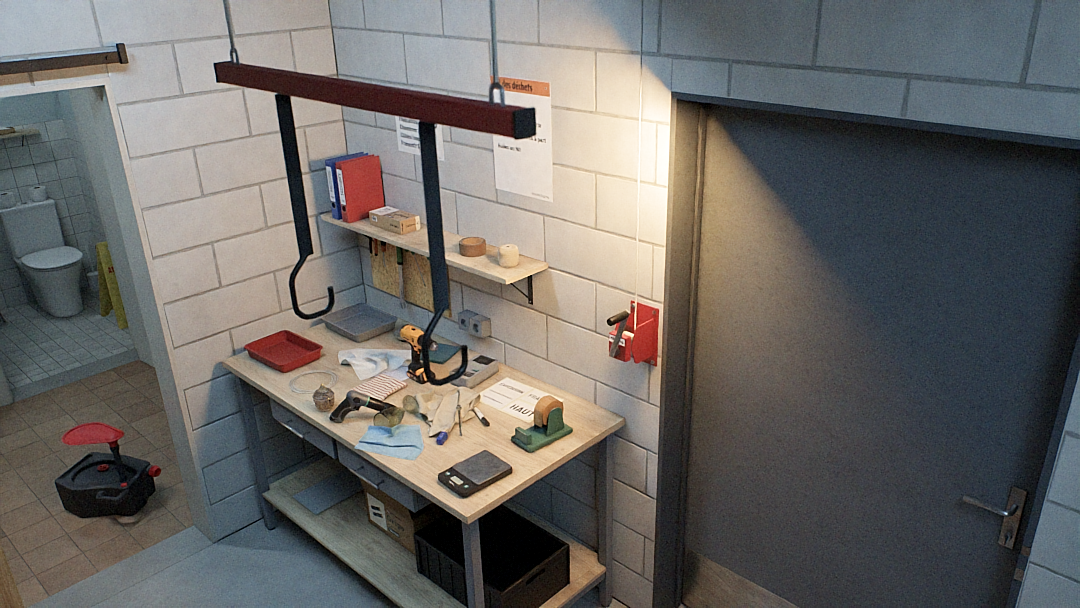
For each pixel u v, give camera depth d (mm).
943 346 2314
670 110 2508
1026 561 2180
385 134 3557
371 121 3598
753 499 2973
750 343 2767
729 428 2946
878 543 2665
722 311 2805
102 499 3923
